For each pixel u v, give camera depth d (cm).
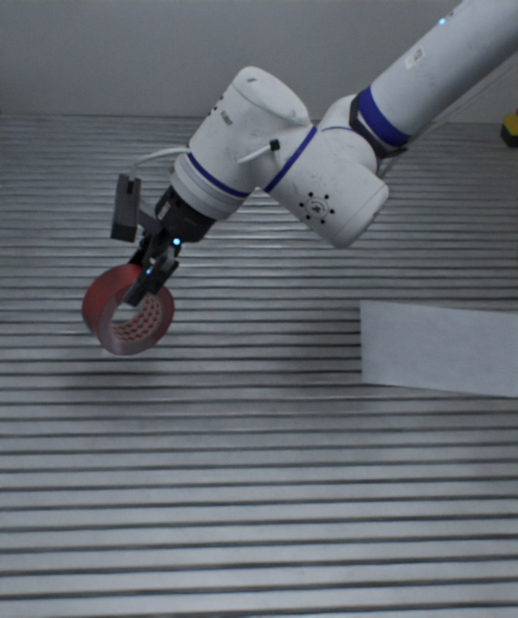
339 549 100.7
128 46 185.1
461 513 106.2
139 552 98.7
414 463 113.5
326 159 97.9
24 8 178.3
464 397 124.2
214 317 135.6
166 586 95.2
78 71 187.6
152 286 106.1
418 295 143.9
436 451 114.6
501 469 112.6
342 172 98.2
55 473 107.6
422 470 111.6
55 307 135.3
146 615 92.5
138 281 107.3
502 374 128.3
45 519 101.7
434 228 162.2
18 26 180.5
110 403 119.2
